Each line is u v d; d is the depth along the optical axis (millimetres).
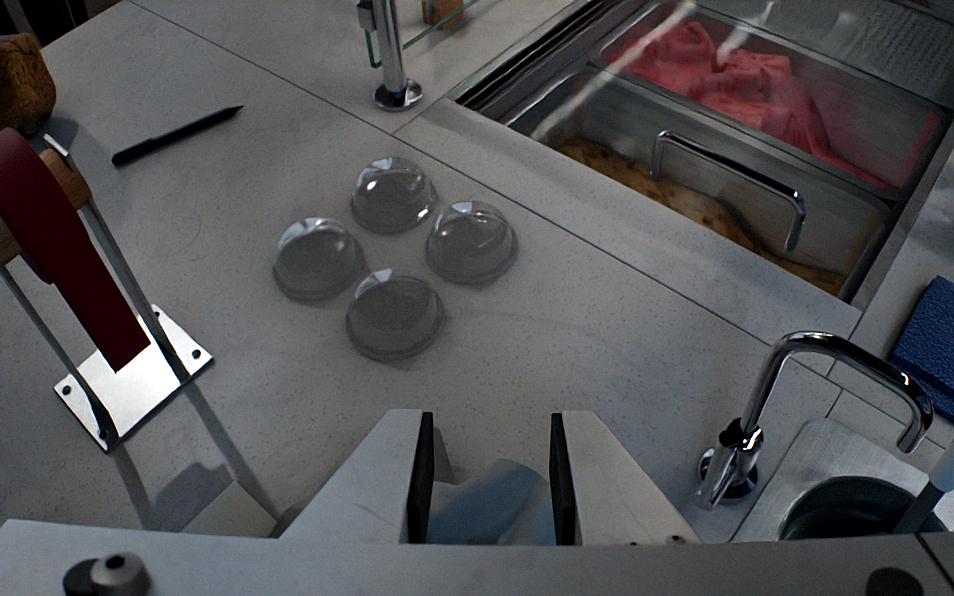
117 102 759
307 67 767
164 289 590
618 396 504
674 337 531
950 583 75
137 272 604
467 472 478
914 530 438
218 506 470
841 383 497
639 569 81
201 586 78
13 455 502
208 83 764
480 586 79
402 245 601
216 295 582
